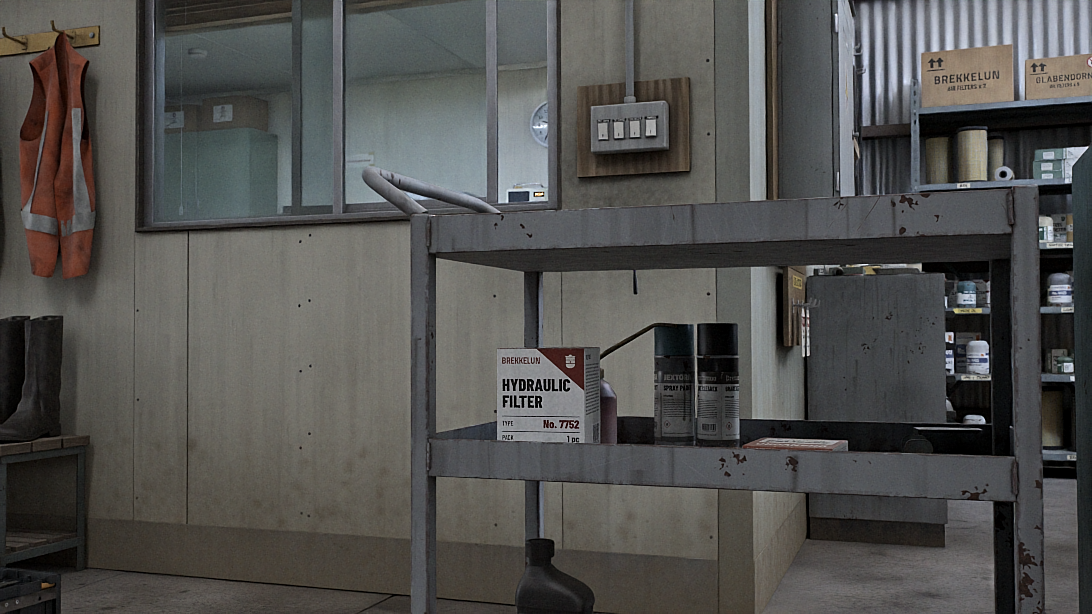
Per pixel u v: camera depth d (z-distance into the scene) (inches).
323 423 120.03
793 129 118.22
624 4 109.15
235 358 124.20
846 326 146.21
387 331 117.55
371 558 117.51
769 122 115.22
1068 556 135.50
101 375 130.75
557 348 57.66
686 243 51.66
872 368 144.94
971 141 215.83
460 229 55.74
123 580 124.21
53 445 124.67
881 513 144.13
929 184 215.45
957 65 215.76
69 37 132.51
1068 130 227.09
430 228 56.33
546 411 57.71
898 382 143.76
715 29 106.02
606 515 108.60
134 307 129.35
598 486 108.96
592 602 57.65
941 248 54.48
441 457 55.82
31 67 130.32
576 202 110.44
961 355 222.51
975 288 216.02
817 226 49.58
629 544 107.72
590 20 110.36
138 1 130.09
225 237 125.04
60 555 132.18
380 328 117.85
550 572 57.59
